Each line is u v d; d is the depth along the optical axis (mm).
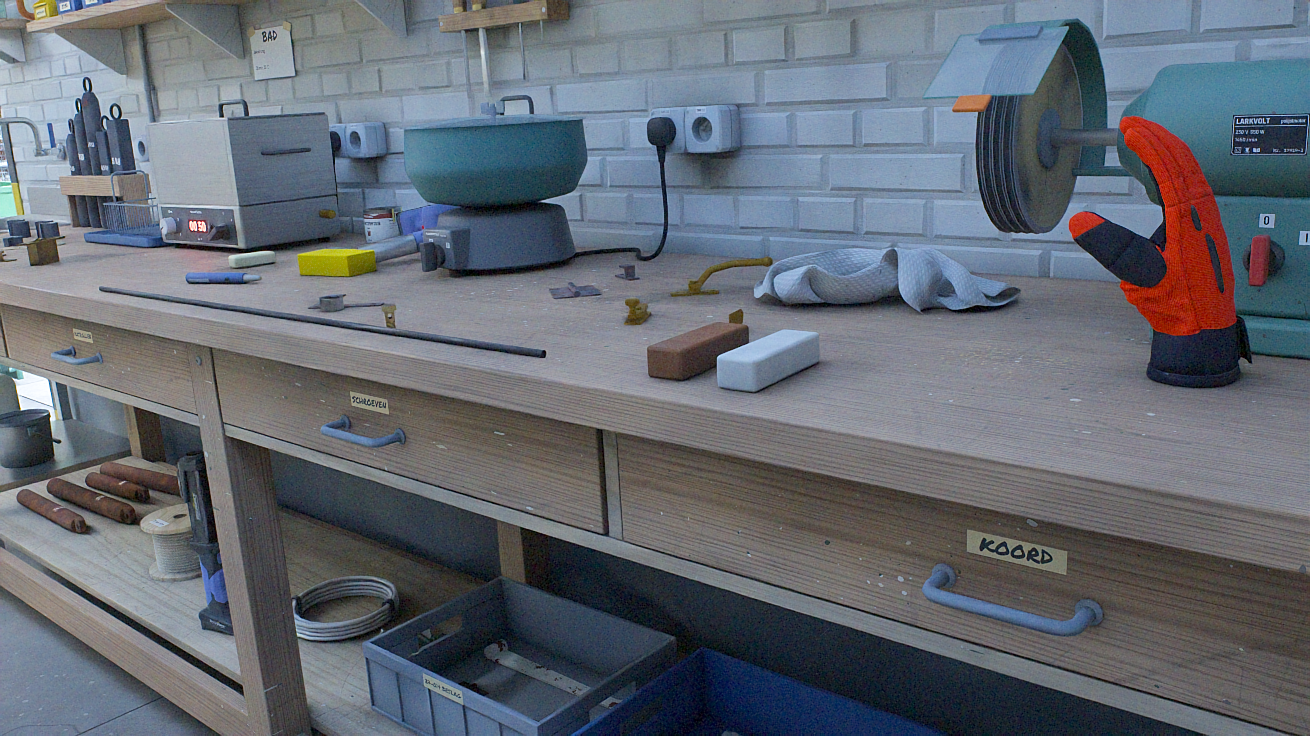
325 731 1683
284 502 2828
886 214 1518
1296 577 657
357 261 1711
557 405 999
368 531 2589
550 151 1590
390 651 1722
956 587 816
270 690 1644
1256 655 683
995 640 804
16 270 2029
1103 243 863
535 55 1890
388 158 2228
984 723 1595
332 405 1330
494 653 1834
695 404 892
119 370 1726
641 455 1002
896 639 864
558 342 1151
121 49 2864
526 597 1862
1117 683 749
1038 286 1321
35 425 3119
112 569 2314
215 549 1964
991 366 960
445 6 2016
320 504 2709
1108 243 861
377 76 2186
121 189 2633
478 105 2012
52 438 3165
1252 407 803
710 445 888
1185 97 955
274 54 2404
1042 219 1106
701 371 987
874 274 1229
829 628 1745
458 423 1172
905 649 1658
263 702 1645
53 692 2242
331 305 1402
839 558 881
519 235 1626
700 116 1626
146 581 2245
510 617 1905
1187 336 856
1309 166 899
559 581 2163
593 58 1805
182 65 2684
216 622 1993
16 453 3105
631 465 1013
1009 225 1100
